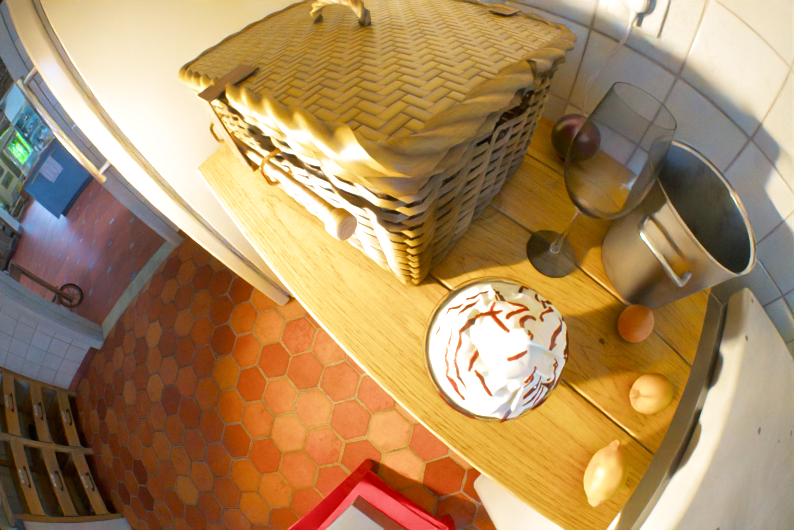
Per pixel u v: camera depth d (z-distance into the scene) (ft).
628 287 0.904
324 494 2.777
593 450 0.744
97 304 4.357
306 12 0.996
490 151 0.764
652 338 0.881
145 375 3.571
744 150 0.599
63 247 5.729
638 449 0.701
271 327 3.823
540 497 0.702
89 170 1.085
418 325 1.026
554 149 1.238
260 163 0.736
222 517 2.555
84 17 0.410
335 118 0.497
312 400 3.338
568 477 0.717
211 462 2.951
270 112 0.530
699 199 0.748
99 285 4.599
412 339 1.005
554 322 0.465
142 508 2.406
